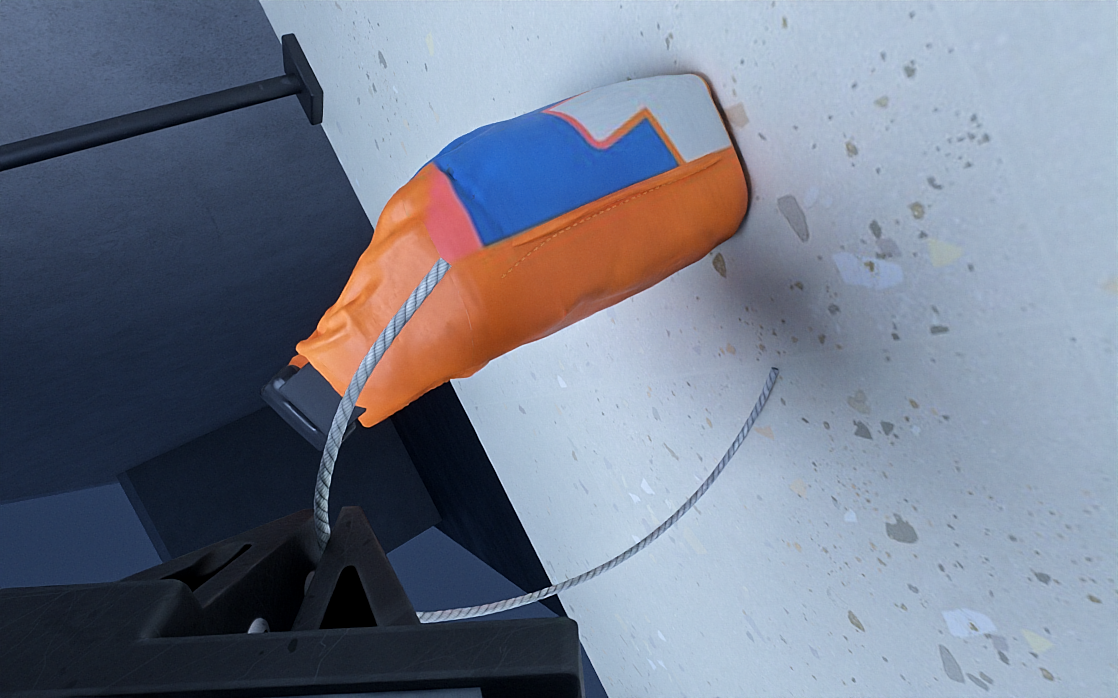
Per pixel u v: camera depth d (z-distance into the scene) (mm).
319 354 156
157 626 81
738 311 211
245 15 1090
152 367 3134
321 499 118
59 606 83
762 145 172
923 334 155
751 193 183
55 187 1304
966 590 180
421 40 330
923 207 141
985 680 189
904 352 162
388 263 143
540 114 155
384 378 155
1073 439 136
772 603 278
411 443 7425
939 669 204
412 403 5989
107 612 82
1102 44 104
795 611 264
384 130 452
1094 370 126
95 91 1092
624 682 570
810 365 193
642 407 301
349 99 493
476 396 568
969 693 197
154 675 74
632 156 157
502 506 4526
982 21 116
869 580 215
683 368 255
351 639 76
